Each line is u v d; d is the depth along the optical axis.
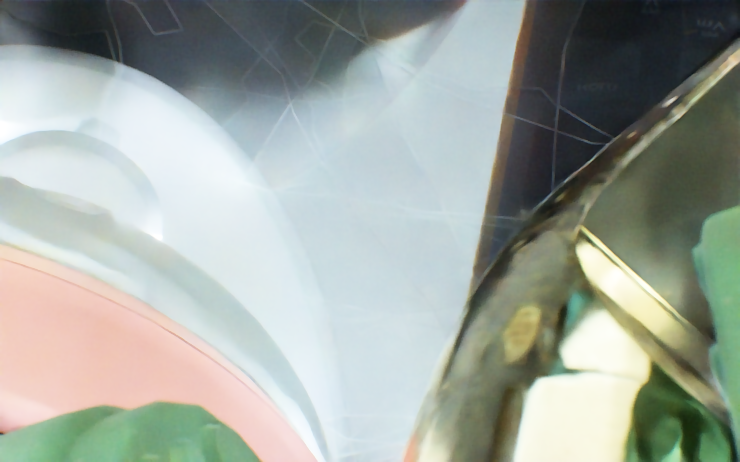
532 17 0.191
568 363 0.094
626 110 0.197
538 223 0.106
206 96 0.206
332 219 0.215
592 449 0.090
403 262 0.218
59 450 0.091
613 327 0.095
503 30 0.193
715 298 0.080
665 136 0.118
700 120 0.122
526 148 0.203
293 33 0.198
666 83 0.194
